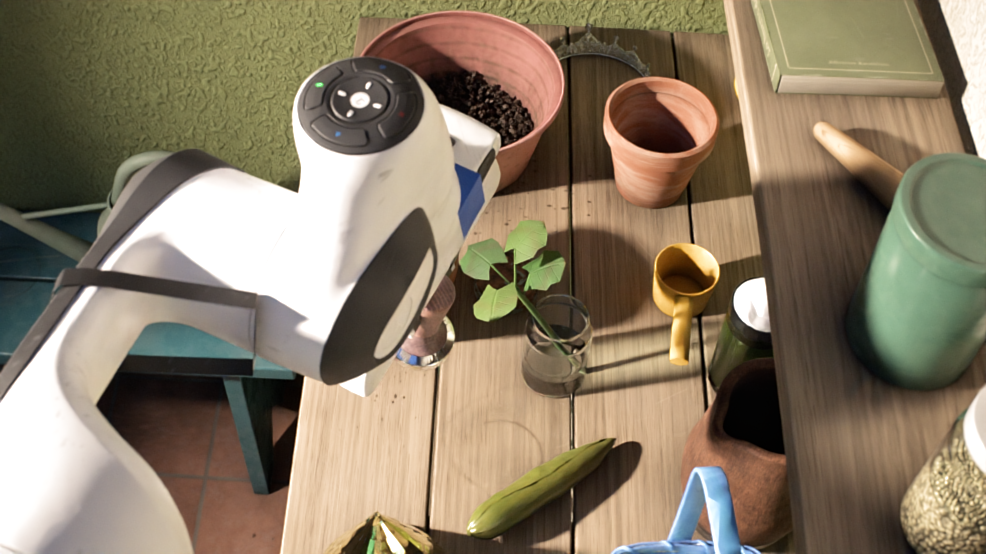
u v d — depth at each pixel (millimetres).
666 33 1517
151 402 2156
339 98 640
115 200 1603
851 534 677
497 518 1063
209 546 1989
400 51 1365
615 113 1300
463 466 1137
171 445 2104
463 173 762
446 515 1105
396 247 654
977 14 874
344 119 633
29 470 498
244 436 1899
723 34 1520
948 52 937
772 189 838
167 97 1667
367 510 1106
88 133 1730
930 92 896
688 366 1211
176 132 1725
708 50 1499
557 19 1530
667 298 1223
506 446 1151
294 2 1521
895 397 735
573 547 1107
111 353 622
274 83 1640
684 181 1298
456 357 1211
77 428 525
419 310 702
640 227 1320
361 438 1152
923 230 652
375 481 1124
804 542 676
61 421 528
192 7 1530
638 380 1200
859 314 737
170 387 2177
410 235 661
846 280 791
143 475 516
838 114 886
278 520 2023
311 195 636
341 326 637
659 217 1329
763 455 948
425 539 1036
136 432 2117
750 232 1319
